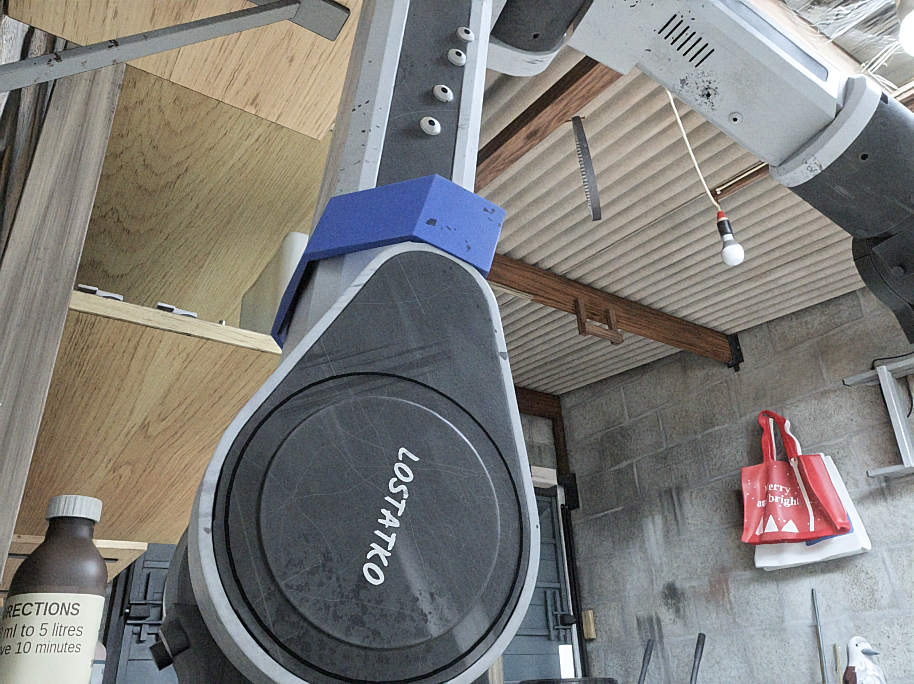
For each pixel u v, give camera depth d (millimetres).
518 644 3610
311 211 811
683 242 2589
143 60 444
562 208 2399
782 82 318
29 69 293
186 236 843
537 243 2617
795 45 326
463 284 151
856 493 2767
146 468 804
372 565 115
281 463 116
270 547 110
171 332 522
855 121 317
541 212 2445
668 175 2212
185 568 146
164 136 696
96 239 840
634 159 2140
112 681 2550
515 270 2692
